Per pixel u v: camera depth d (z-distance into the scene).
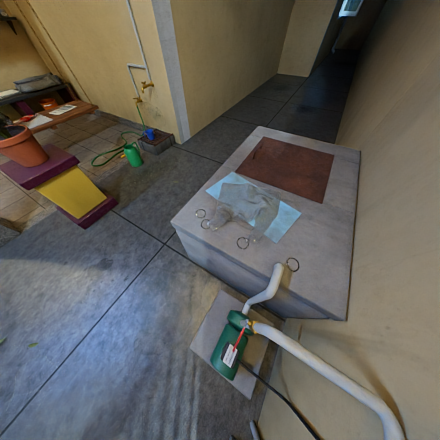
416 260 0.392
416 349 0.312
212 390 0.784
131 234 1.329
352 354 0.436
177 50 1.540
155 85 1.712
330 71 4.375
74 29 1.742
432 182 0.452
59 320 0.969
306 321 0.733
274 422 0.612
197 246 0.803
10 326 0.955
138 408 0.752
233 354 0.670
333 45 5.683
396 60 1.289
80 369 0.837
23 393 0.787
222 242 0.667
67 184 1.135
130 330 0.934
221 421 0.725
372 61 2.347
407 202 0.503
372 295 0.464
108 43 1.644
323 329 0.597
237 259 0.624
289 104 2.990
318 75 4.152
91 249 1.251
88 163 1.945
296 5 3.370
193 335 0.916
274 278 0.527
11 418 0.740
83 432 0.712
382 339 0.381
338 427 0.381
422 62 0.850
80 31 1.720
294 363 0.669
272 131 1.241
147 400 0.767
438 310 0.308
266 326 0.374
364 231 0.640
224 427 0.715
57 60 2.290
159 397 0.773
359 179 0.906
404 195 0.529
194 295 1.042
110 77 1.978
